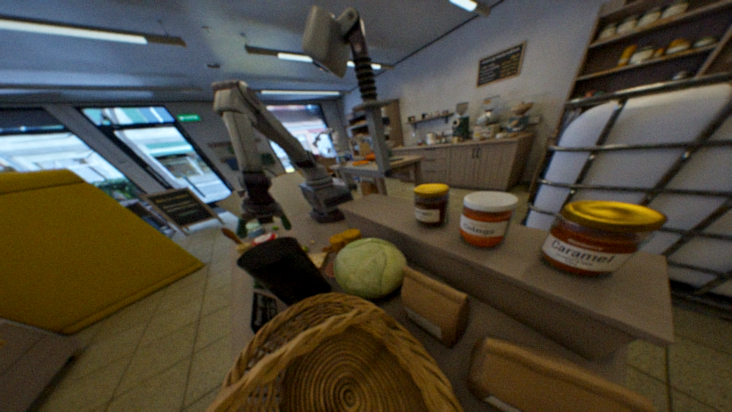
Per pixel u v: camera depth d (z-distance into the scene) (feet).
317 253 1.877
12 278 3.346
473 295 1.127
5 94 6.914
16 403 2.479
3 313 3.306
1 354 2.631
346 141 17.600
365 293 1.052
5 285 3.300
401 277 1.095
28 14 3.966
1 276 3.265
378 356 0.893
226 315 3.814
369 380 0.805
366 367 0.857
